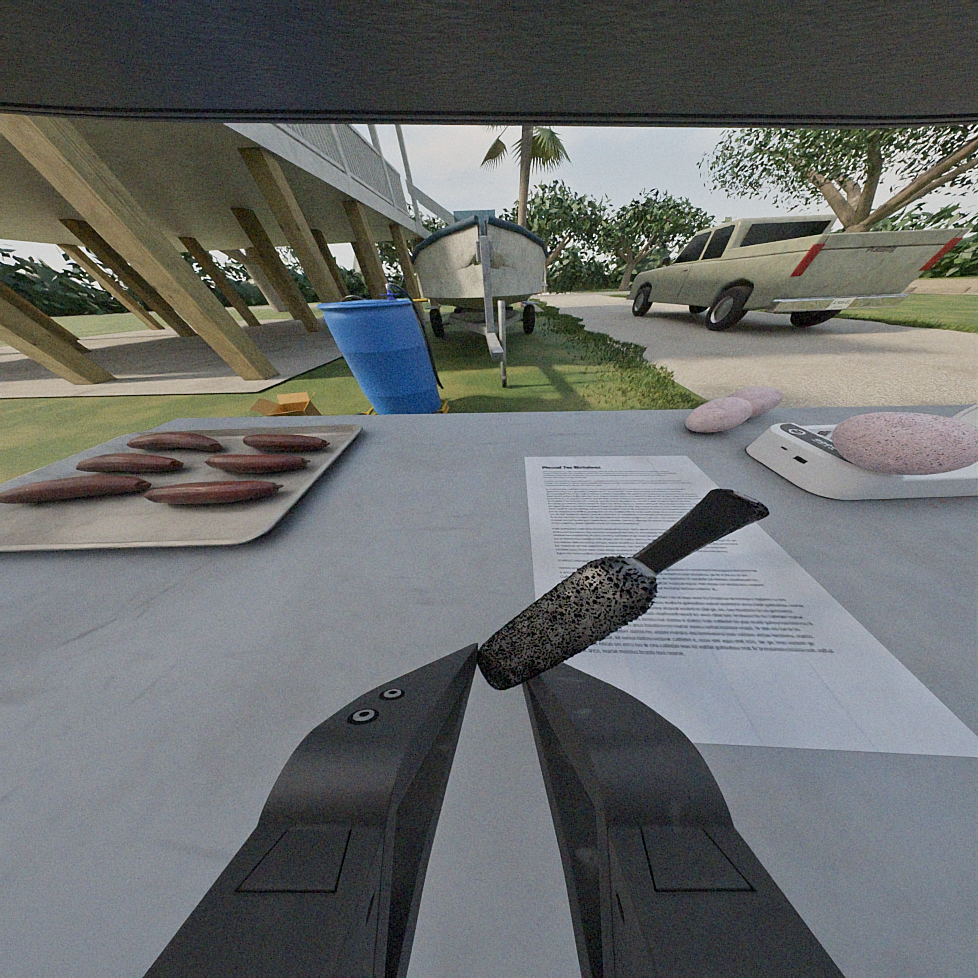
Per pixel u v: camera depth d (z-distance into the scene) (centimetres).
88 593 19.3
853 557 19.4
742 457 30.7
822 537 21.0
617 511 24.2
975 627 15.4
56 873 9.8
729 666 14.3
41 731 13.1
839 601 16.9
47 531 24.6
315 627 16.7
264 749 12.3
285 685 14.3
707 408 33.0
